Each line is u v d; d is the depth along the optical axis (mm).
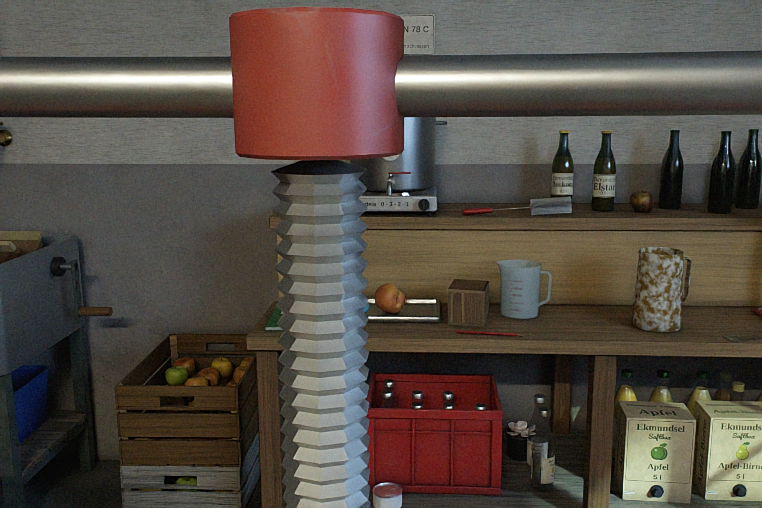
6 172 2597
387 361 2662
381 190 2243
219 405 2172
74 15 2480
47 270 2370
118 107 222
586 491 2050
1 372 2147
